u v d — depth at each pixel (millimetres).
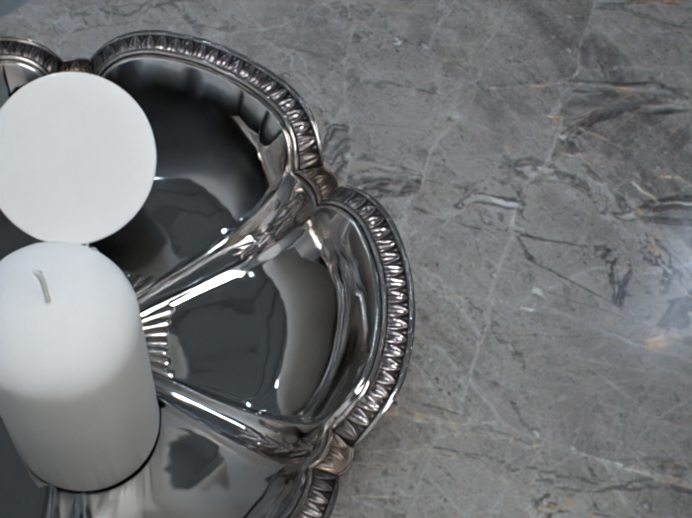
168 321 738
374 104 800
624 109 802
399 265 710
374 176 780
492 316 745
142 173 623
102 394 606
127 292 611
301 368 724
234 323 740
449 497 702
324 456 680
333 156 785
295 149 744
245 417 715
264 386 724
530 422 720
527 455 712
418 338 739
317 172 746
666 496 703
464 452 712
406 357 688
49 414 608
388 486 704
